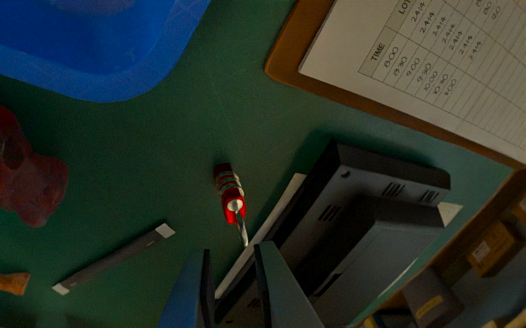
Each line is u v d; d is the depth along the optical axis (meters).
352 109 0.243
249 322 0.328
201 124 0.222
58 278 0.268
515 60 0.251
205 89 0.210
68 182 0.222
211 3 0.184
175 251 0.279
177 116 0.215
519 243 1.679
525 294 1.690
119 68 0.160
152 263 0.281
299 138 0.246
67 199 0.229
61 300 0.284
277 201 0.274
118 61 0.161
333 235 0.273
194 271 0.119
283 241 0.266
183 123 0.219
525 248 1.790
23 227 0.233
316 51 0.207
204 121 0.221
